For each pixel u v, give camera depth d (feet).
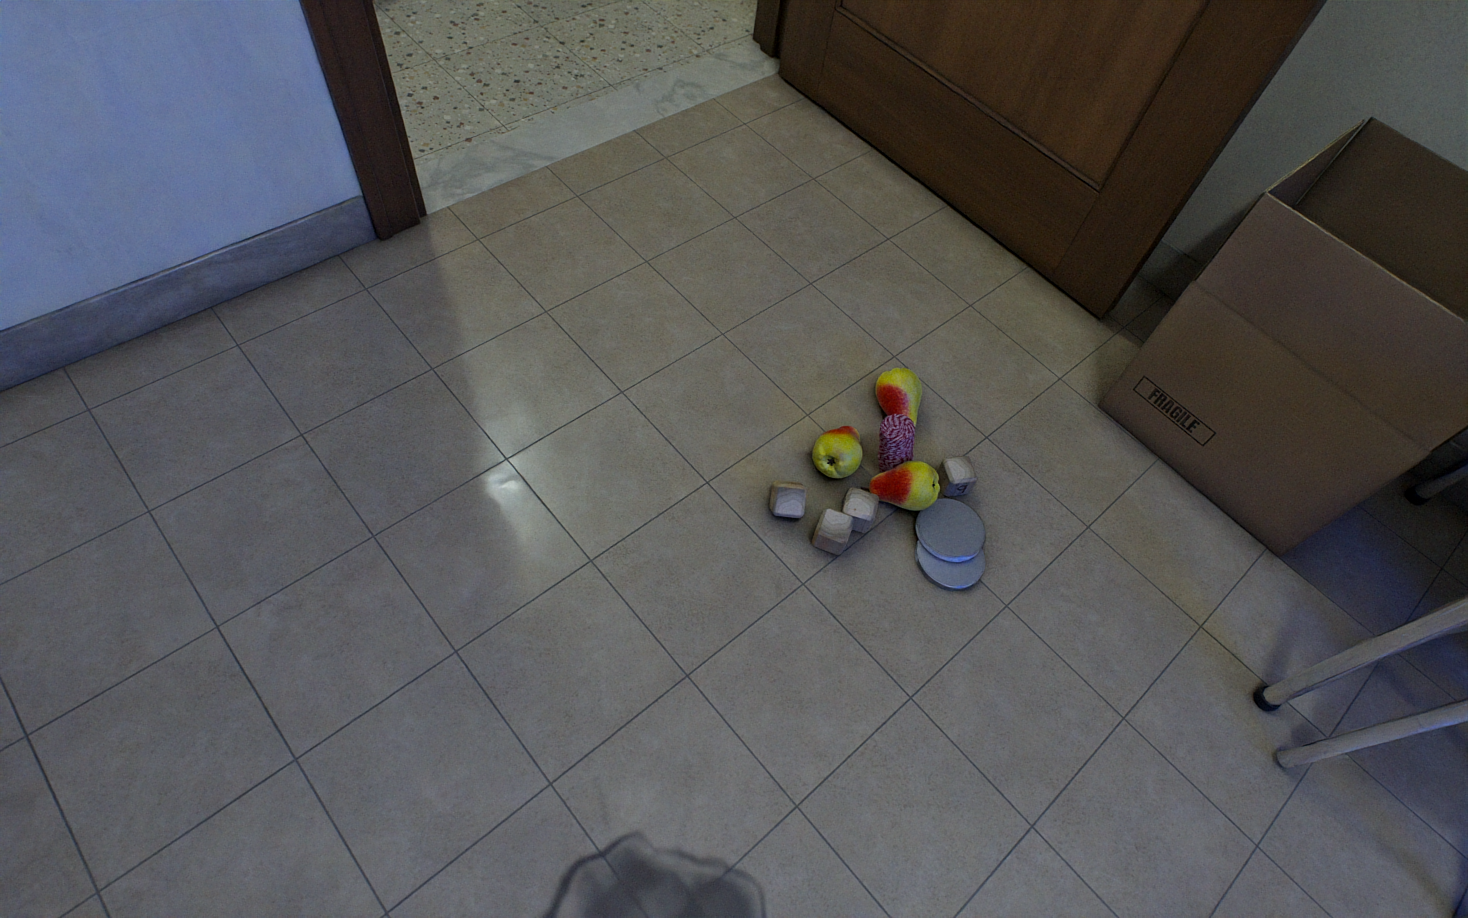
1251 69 3.509
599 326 4.266
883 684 3.405
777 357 4.299
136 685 3.047
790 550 3.692
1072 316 4.746
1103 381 4.495
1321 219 3.984
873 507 3.692
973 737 3.329
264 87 3.528
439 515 3.574
